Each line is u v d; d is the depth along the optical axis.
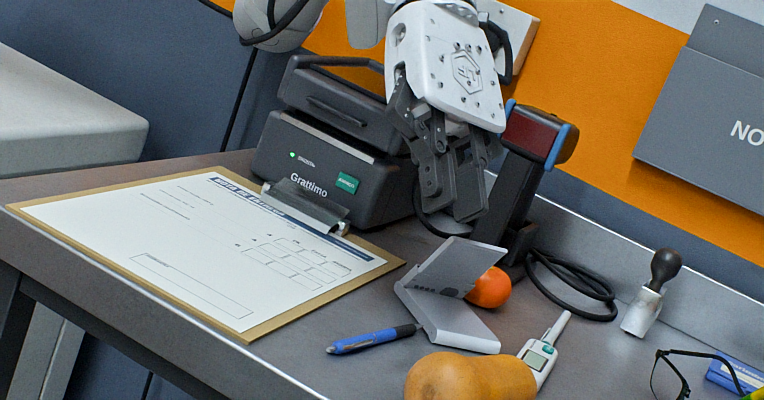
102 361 1.591
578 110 1.264
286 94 1.133
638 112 1.237
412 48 0.855
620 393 0.975
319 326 0.861
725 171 1.182
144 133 1.396
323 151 1.119
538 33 1.272
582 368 0.998
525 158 1.102
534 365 0.909
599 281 1.248
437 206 0.837
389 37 0.884
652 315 1.133
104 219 0.890
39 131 1.214
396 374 0.832
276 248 0.977
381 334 0.869
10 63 1.403
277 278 0.911
